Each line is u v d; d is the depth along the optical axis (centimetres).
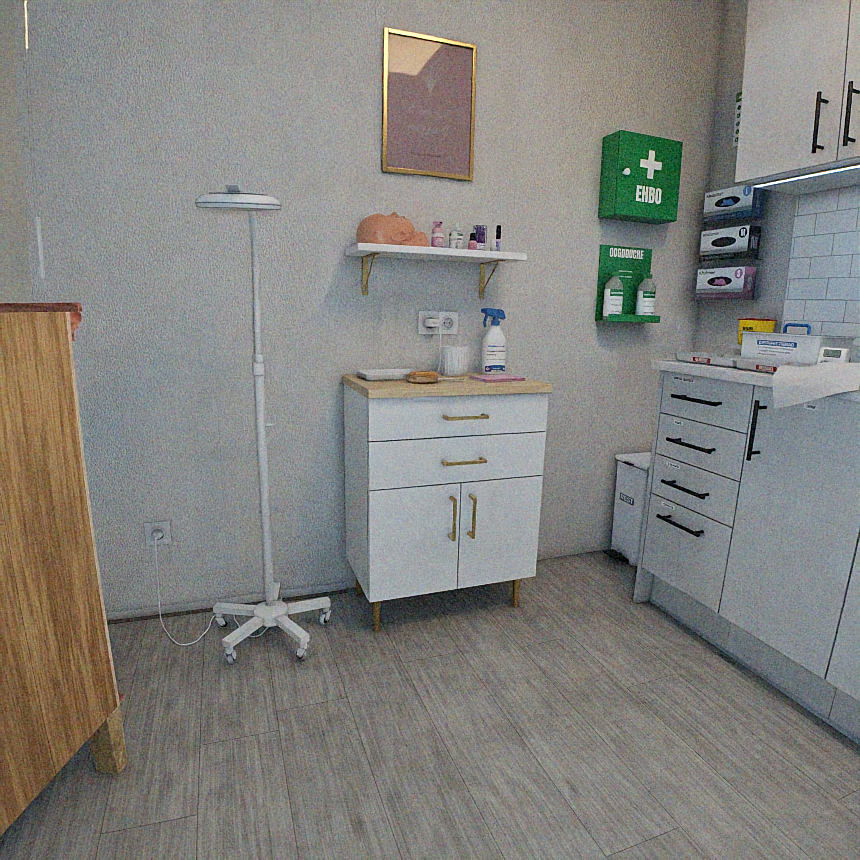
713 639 175.8
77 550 106.4
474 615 192.9
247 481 189.0
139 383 170.8
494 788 120.3
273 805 114.3
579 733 137.3
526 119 194.3
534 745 133.3
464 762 127.7
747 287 207.8
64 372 101.1
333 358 189.9
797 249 191.5
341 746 131.8
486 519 180.6
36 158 148.5
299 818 111.4
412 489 169.3
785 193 194.8
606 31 197.1
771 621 148.1
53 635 99.9
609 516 246.3
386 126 177.5
